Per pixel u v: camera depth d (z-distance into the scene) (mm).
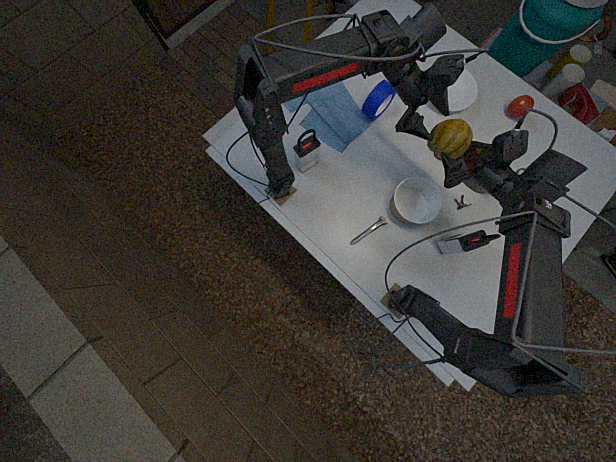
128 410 604
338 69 349
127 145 1555
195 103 1618
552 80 1008
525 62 1003
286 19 1765
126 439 592
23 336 635
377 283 703
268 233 1453
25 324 641
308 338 1339
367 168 774
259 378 1136
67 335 637
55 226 892
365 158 781
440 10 1798
